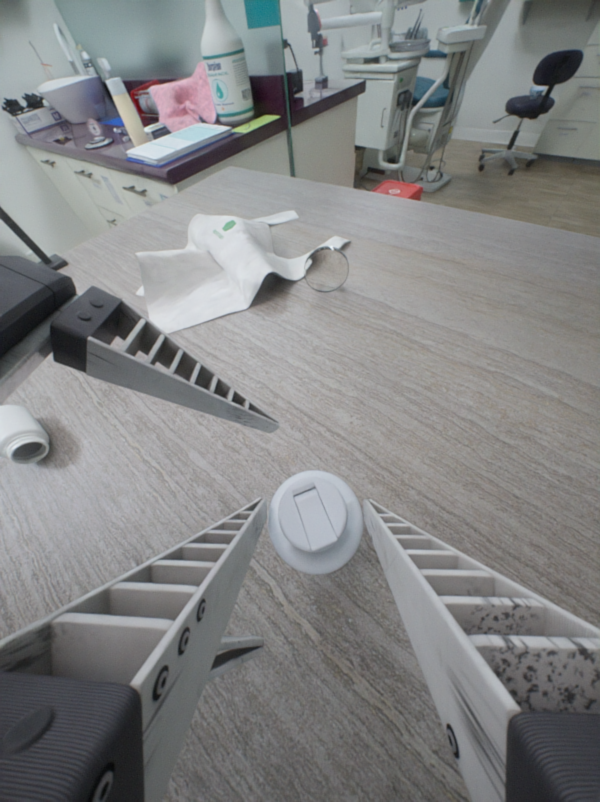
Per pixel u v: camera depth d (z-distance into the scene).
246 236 0.436
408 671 0.193
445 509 0.247
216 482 0.285
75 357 0.102
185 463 0.301
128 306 0.114
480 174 2.553
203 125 0.938
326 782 0.169
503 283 0.402
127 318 0.119
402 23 2.752
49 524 0.280
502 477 0.256
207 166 0.851
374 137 2.143
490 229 0.483
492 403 0.299
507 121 2.780
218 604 0.063
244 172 0.775
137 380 0.112
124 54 1.239
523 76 2.509
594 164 2.407
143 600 0.056
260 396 0.339
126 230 0.650
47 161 1.361
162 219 0.660
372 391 0.325
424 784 0.164
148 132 0.947
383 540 0.088
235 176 0.765
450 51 1.594
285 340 0.387
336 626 0.211
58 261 0.577
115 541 0.264
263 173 0.753
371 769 0.170
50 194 1.625
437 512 0.247
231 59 0.835
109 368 0.107
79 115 1.304
